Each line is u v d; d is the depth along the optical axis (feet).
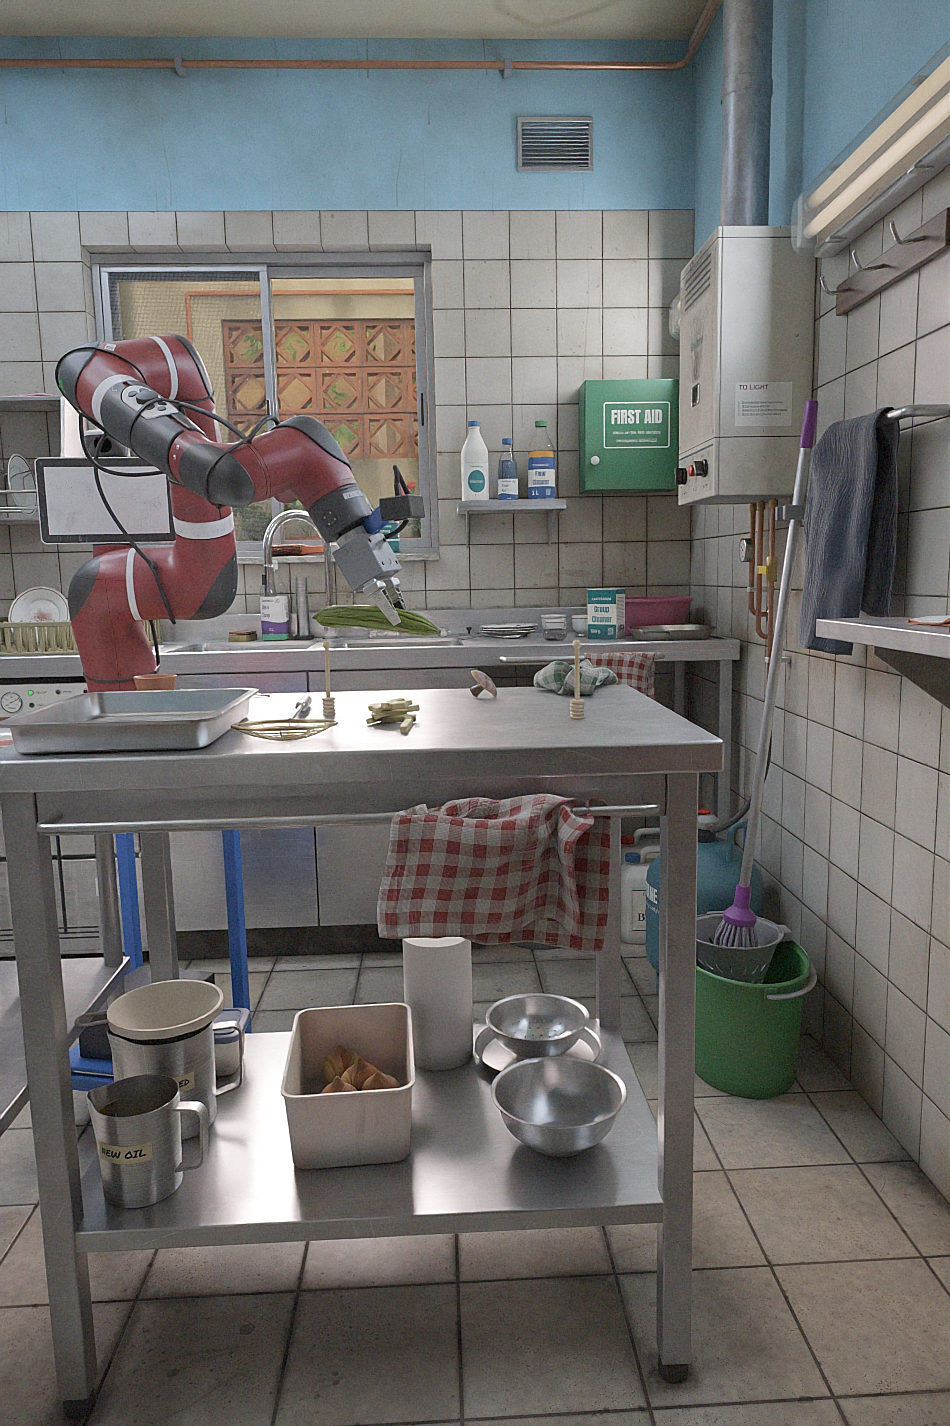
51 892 3.951
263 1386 4.370
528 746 3.794
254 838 8.895
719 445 7.173
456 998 5.347
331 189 9.977
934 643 3.789
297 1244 5.294
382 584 4.531
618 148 10.058
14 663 8.529
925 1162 5.778
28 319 10.015
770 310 7.046
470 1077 5.299
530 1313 4.768
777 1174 5.820
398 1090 4.442
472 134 9.968
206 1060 4.810
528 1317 4.743
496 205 10.080
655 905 8.044
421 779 3.787
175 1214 4.207
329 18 9.430
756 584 7.983
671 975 4.045
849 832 6.730
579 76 9.937
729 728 9.048
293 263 10.334
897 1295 4.837
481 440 10.045
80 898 8.943
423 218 10.063
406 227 10.068
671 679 10.912
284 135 9.880
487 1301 4.853
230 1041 5.278
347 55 9.799
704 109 9.729
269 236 10.014
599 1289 4.918
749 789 8.891
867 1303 4.789
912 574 5.742
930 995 5.664
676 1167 4.176
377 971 8.916
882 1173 5.809
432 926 3.697
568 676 5.280
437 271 10.147
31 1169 6.019
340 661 8.670
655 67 9.788
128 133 9.804
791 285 7.027
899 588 5.908
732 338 7.061
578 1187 4.335
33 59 9.487
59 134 9.773
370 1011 5.317
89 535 6.095
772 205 7.894
